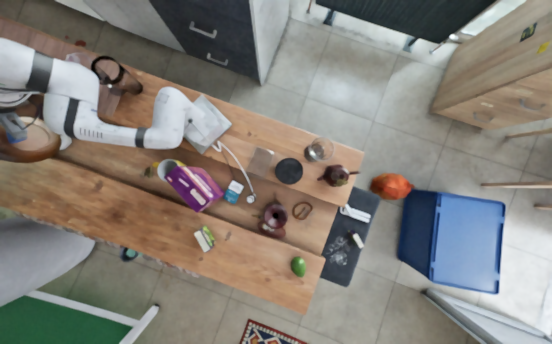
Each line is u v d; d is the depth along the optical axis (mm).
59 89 446
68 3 1551
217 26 1109
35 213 814
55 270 1347
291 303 796
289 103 1674
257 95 1678
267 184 849
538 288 1614
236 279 801
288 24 1698
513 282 1616
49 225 1231
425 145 1656
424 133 1660
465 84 1426
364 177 1649
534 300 1611
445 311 1406
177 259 805
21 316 1392
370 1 1410
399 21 1478
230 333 1610
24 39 838
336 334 1606
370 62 1683
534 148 1651
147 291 1625
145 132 512
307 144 819
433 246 1315
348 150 817
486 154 1651
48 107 444
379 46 1687
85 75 471
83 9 1546
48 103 444
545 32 1092
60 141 739
